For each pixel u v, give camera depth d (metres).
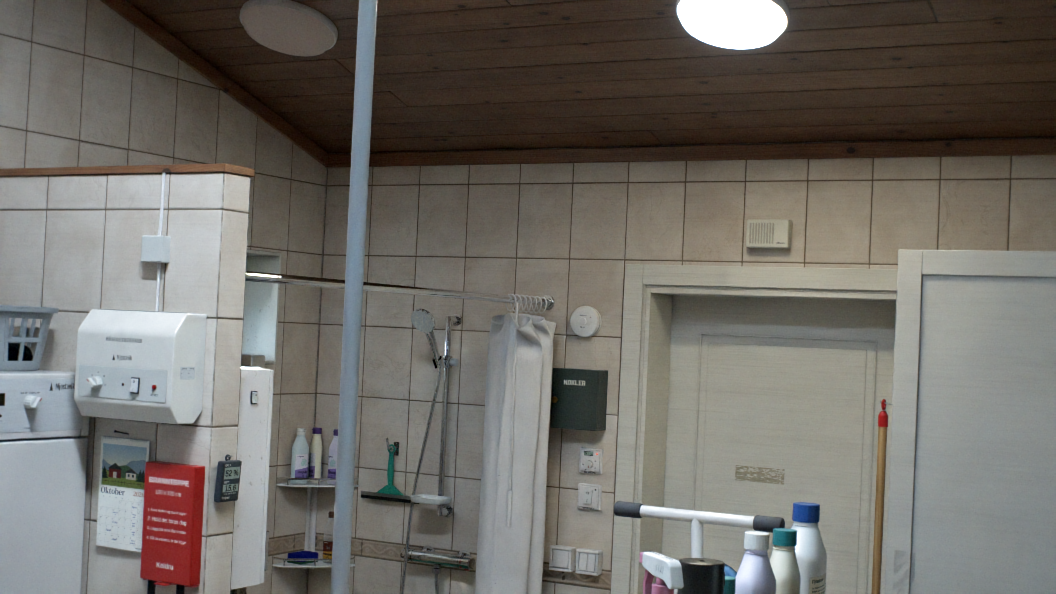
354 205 1.602
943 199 4.421
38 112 4.278
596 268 4.966
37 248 3.786
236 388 3.560
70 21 4.376
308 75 4.858
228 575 3.552
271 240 5.242
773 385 4.846
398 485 5.307
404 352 5.319
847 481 4.714
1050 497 3.721
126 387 3.467
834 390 4.747
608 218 4.952
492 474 4.830
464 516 5.170
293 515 5.398
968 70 3.994
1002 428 3.786
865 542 4.680
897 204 4.487
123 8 4.544
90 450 3.667
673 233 4.837
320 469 5.400
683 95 4.481
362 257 1.605
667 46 4.193
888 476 4.655
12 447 3.440
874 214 4.520
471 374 5.181
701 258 4.786
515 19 4.208
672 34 4.119
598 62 4.375
